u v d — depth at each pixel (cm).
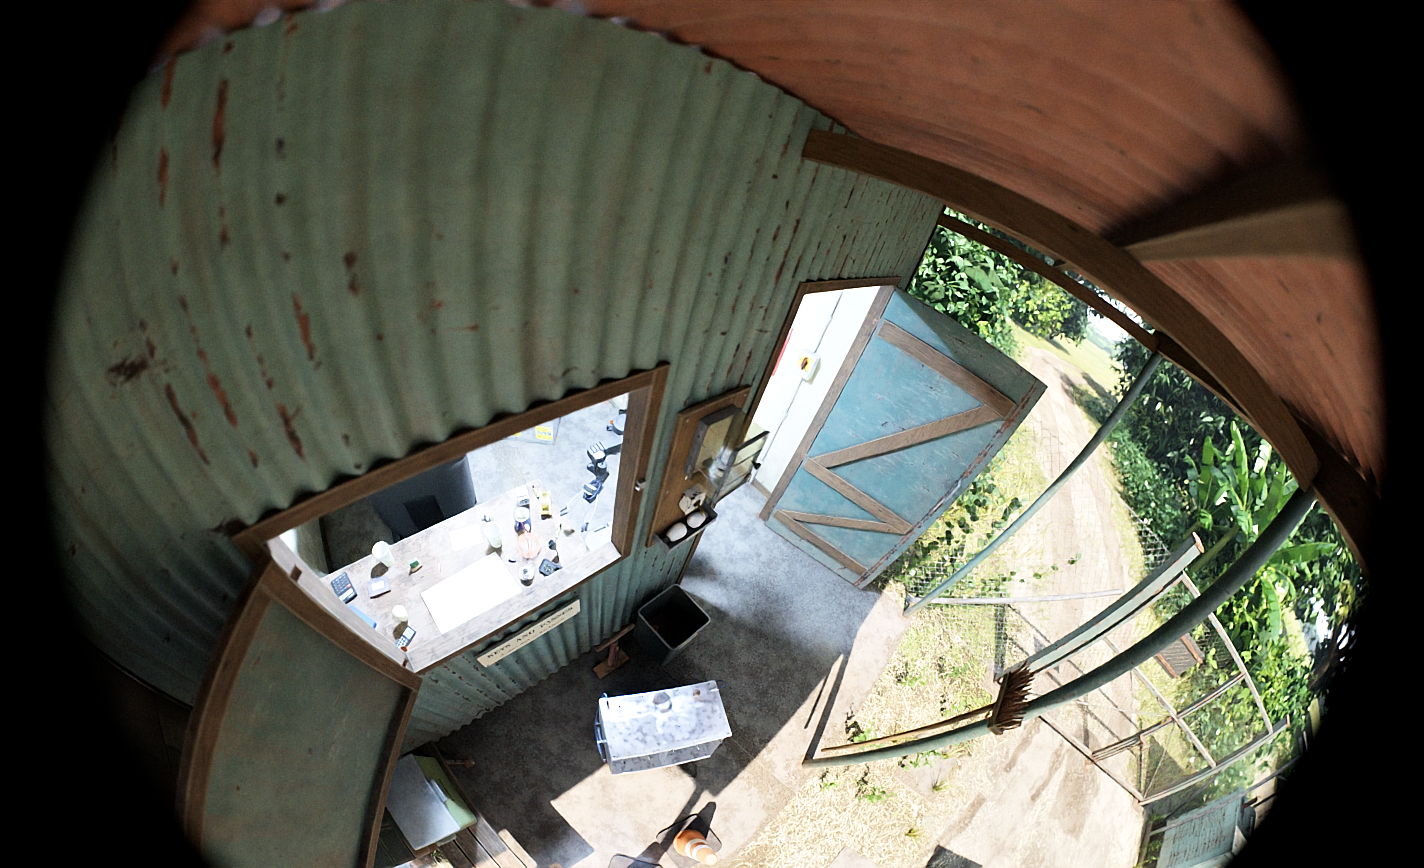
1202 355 28.3
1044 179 44.9
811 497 261.0
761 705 192.4
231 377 21.3
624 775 144.5
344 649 46.8
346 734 42.1
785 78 51.5
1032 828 111.8
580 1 26.8
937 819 134.8
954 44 20.0
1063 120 22.8
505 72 28.4
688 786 147.1
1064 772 145.9
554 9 24.7
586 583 130.1
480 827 78.7
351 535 184.7
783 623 238.9
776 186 75.2
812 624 242.5
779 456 298.7
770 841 126.7
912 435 199.1
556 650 158.2
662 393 92.0
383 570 122.7
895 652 235.6
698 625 203.7
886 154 59.0
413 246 34.2
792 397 269.1
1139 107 10.5
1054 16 8.8
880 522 235.3
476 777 117.5
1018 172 48.9
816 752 172.9
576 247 53.1
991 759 167.6
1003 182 64.4
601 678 183.0
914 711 200.0
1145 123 11.2
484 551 149.1
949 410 182.6
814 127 67.2
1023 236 48.1
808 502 264.3
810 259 102.9
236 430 23.4
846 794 152.4
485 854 69.5
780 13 27.1
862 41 26.7
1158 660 112.6
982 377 165.2
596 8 28.1
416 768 74.4
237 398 22.8
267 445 29.1
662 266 68.1
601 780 139.1
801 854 120.7
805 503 266.3
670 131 48.5
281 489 32.4
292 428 31.3
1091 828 88.8
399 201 29.4
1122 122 14.7
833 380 220.3
